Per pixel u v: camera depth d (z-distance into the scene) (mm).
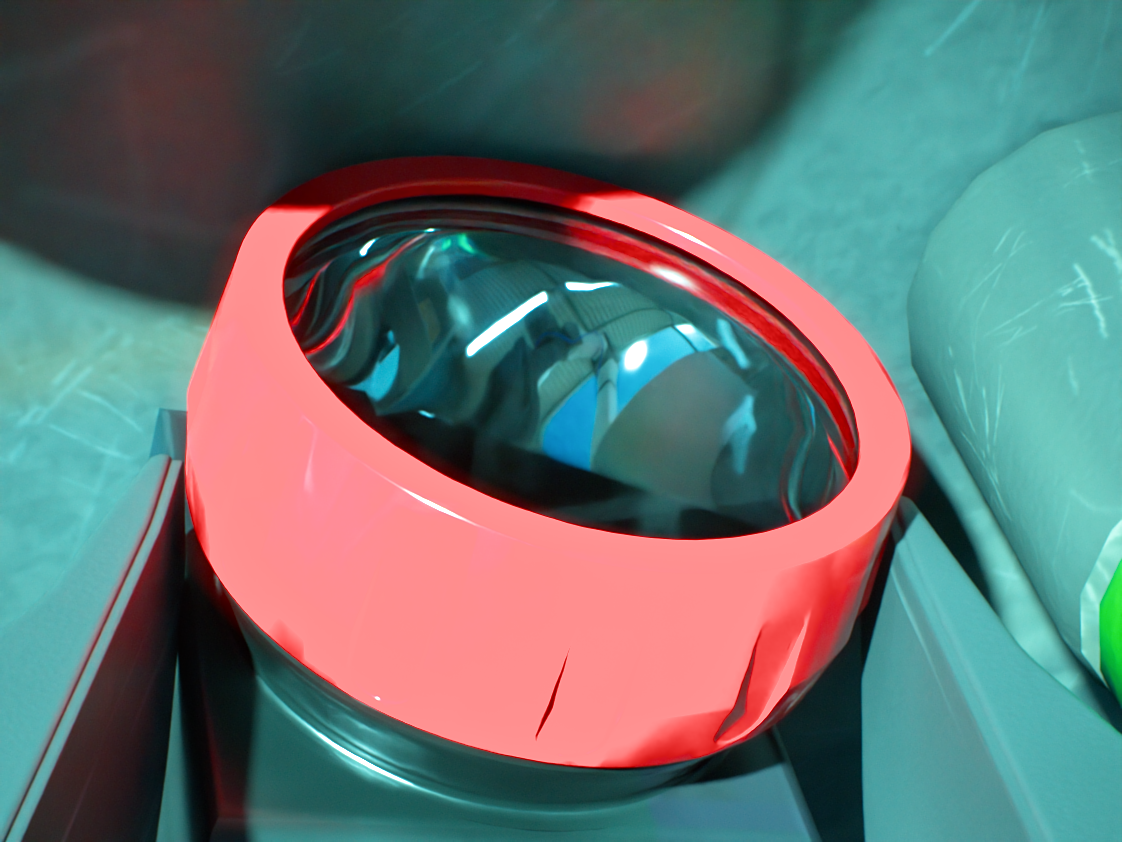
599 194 201
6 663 155
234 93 193
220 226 203
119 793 168
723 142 207
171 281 206
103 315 207
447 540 158
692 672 166
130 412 216
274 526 167
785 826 189
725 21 198
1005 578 258
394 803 178
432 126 200
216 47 190
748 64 201
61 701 151
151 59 189
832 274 221
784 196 213
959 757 161
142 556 171
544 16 194
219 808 173
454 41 194
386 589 163
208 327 210
